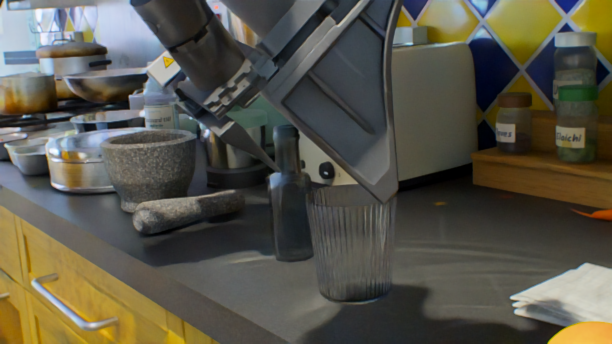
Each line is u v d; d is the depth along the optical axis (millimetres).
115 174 944
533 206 888
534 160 932
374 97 370
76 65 2048
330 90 357
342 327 580
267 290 668
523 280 655
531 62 1062
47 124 1882
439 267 700
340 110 369
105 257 858
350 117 370
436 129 1018
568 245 741
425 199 950
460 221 845
